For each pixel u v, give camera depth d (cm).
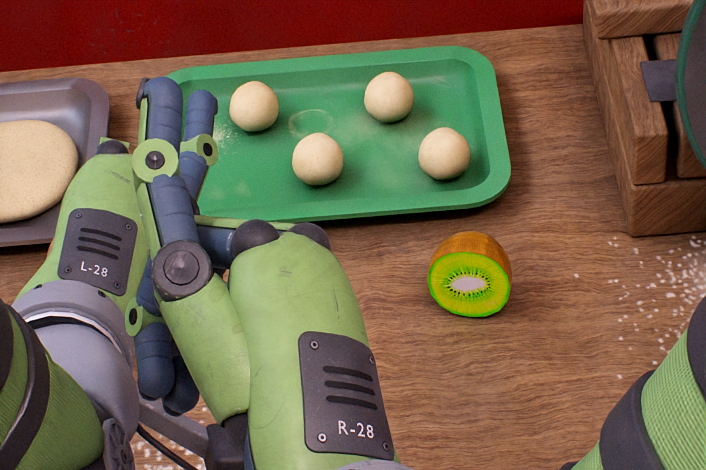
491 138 126.5
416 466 108.2
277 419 57.2
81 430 71.6
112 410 77.0
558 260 120.2
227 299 59.6
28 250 123.8
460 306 116.3
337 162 124.6
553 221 123.0
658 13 121.4
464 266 114.0
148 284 65.6
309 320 58.8
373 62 133.5
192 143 93.9
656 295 117.4
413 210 121.8
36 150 129.0
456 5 145.8
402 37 147.6
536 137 129.4
